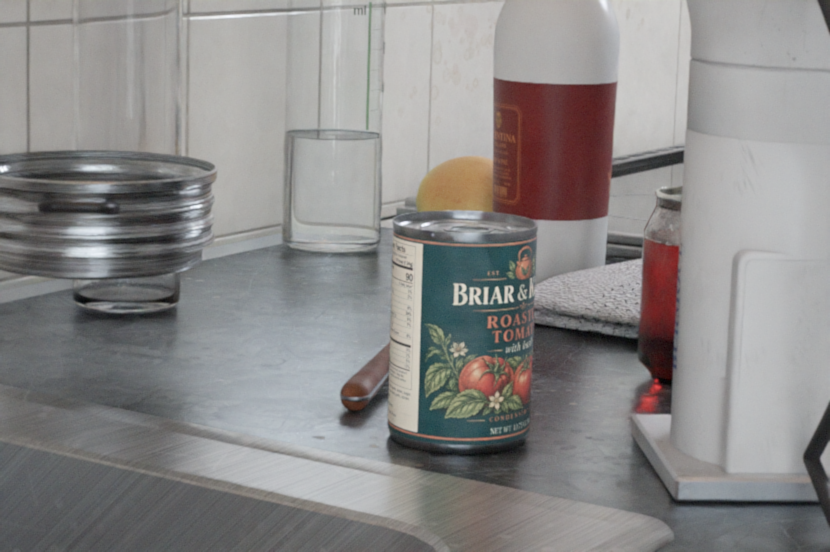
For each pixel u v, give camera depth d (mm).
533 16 1286
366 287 1310
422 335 914
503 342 914
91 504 896
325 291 1293
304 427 960
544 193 1302
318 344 1139
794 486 857
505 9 1306
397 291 925
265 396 1017
